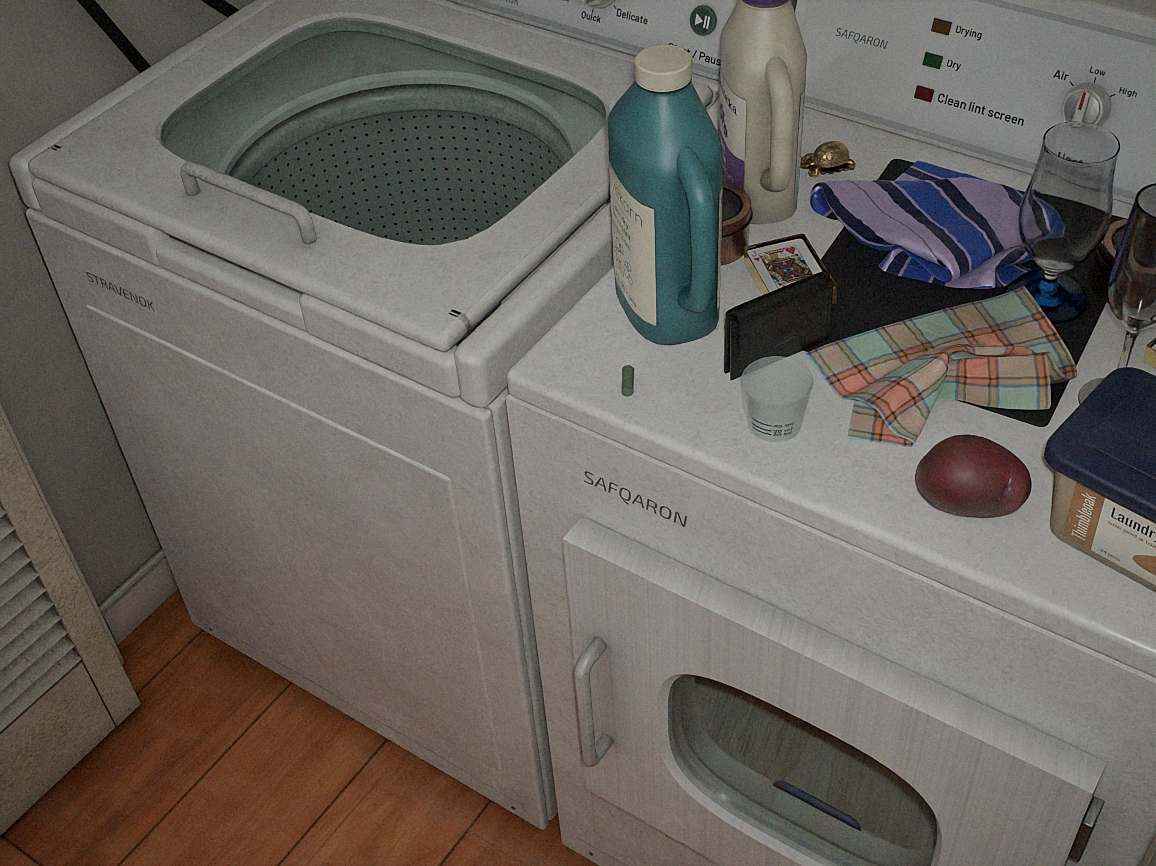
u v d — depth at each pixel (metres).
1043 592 1.099
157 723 2.146
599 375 1.300
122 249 1.585
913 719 1.220
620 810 1.754
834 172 1.506
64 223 1.626
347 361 1.457
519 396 1.319
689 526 1.294
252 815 2.026
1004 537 1.140
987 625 1.143
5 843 2.014
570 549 1.368
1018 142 1.477
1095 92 1.402
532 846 1.969
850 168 1.505
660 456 1.252
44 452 1.987
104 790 2.067
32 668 1.945
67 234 1.638
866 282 1.367
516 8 1.758
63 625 1.952
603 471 1.317
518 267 1.411
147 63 1.833
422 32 1.757
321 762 2.083
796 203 1.449
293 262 1.432
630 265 1.289
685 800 1.563
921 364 1.229
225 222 1.487
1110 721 1.131
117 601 2.221
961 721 1.197
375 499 1.606
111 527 2.160
